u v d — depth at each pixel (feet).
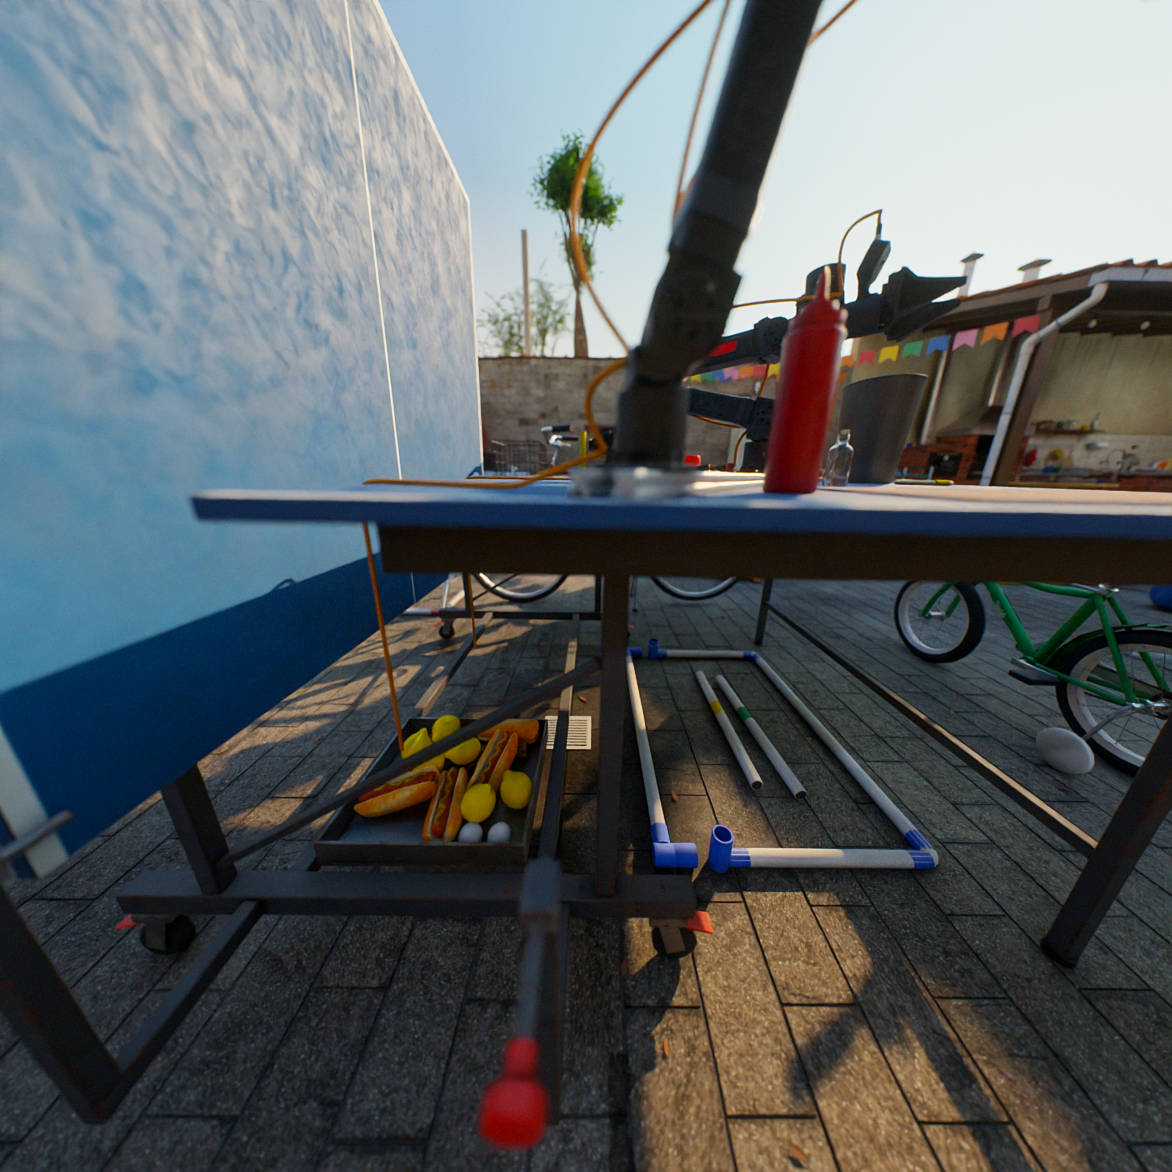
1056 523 0.824
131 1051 1.347
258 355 1.815
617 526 0.822
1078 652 3.674
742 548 1.140
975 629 4.679
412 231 3.251
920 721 2.912
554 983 1.038
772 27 0.767
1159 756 1.680
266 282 1.845
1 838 1.085
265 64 1.801
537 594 7.423
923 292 1.772
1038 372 12.329
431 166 3.569
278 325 1.922
